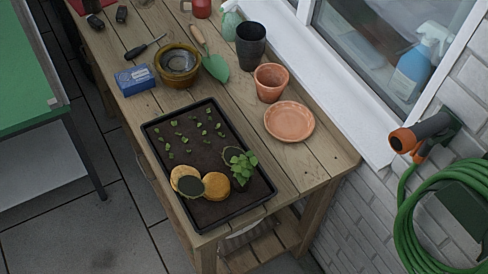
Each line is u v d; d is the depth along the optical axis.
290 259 1.966
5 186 1.865
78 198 2.101
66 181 1.890
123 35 1.573
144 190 2.135
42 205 2.072
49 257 1.932
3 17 1.733
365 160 1.292
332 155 1.312
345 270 1.733
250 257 1.739
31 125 1.495
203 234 1.155
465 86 0.871
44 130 2.037
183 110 1.326
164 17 1.637
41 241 1.972
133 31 1.587
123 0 1.683
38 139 2.007
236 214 1.131
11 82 1.543
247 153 1.093
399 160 1.145
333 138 1.348
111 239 1.989
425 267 1.137
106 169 2.196
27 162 1.936
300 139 1.307
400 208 1.103
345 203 1.509
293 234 1.800
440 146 0.993
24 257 1.928
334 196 1.568
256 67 1.485
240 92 1.441
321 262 1.922
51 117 1.501
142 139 1.320
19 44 1.651
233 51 1.556
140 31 1.588
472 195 0.773
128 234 2.005
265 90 1.340
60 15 2.064
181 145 1.260
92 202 2.090
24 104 1.490
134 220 2.045
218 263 1.720
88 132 2.319
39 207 2.066
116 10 1.648
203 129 1.295
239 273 1.701
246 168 1.110
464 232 1.035
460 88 0.881
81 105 2.420
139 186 2.147
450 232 1.081
